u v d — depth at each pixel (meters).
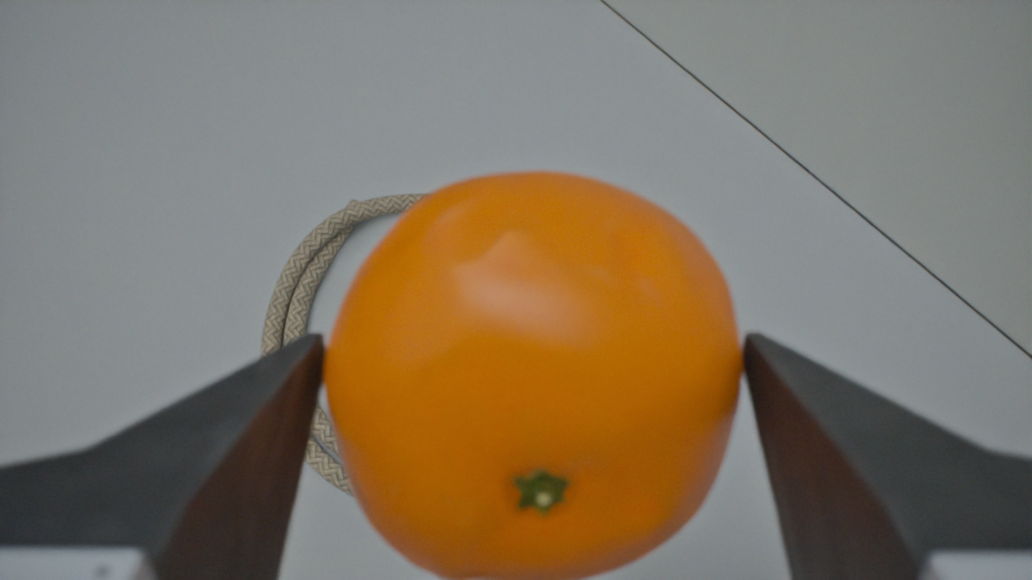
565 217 0.109
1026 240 0.402
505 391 0.105
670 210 0.495
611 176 0.508
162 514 0.078
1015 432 0.427
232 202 0.505
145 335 0.464
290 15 0.577
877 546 0.080
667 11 0.525
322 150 0.522
